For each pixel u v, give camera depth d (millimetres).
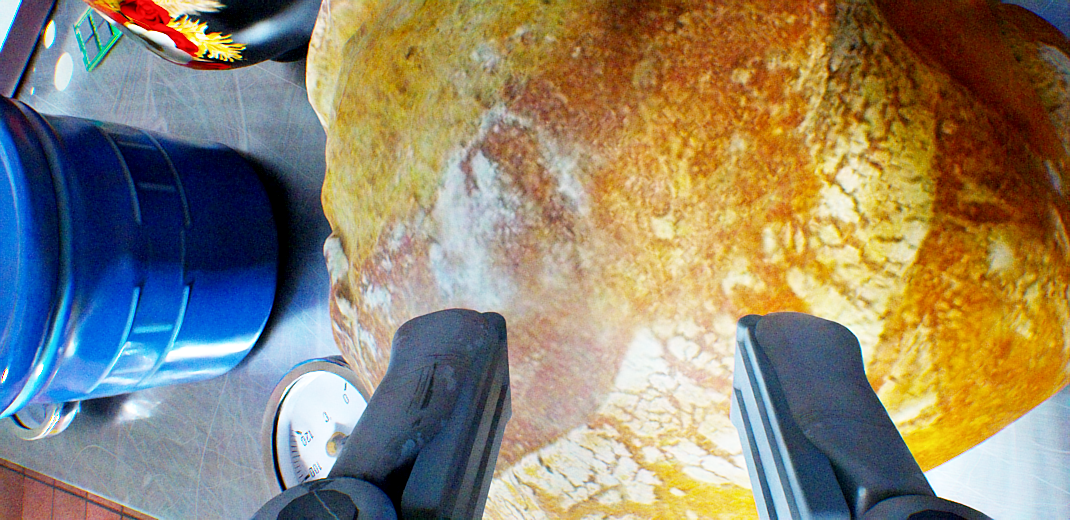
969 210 124
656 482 150
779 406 78
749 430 88
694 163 124
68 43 406
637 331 133
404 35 152
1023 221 126
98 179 255
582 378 141
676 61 125
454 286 146
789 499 69
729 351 130
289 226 313
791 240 125
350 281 170
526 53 135
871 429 74
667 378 135
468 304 146
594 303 134
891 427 75
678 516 157
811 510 65
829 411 75
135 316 261
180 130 353
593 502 160
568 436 149
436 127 143
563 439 150
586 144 130
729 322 128
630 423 143
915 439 140
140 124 369
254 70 328
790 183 123
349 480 69
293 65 315
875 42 123
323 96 197
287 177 314
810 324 90
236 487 323
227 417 328
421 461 72
